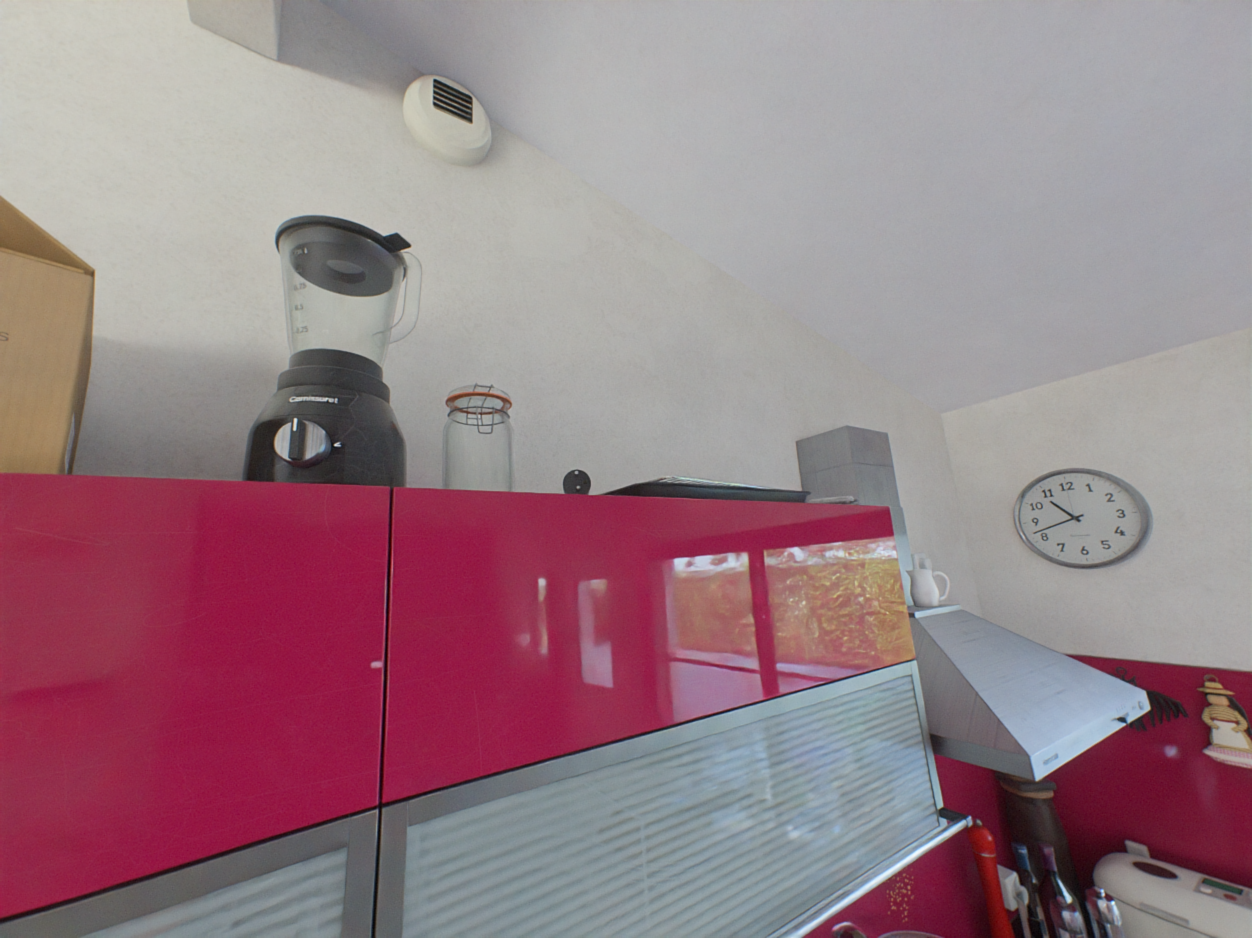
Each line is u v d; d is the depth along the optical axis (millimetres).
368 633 452
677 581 652
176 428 694
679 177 1162
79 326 447
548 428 1010
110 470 651
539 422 1002
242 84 836
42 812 336
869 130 1003
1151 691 1441
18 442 410
